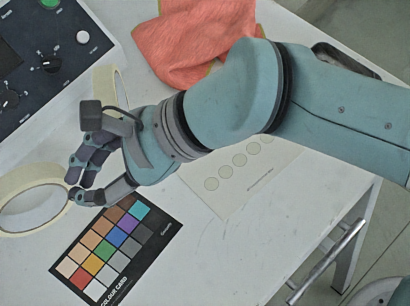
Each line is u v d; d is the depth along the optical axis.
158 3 0.836
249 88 0.453
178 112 0.506
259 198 0.681
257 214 0.672
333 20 1.753
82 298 0.646
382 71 0.744
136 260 0.659
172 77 0.755
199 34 0.778
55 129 0.756
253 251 0.652
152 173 0.533
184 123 0.502
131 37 0.814
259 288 0.632
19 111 0.711
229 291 0.634
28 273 0.668
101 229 0.682
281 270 0.638
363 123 0.403
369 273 1.391
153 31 0.791
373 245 1.421
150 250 0.663
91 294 0.647
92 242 0.675
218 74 0.485
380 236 1.430
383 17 1.738
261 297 0.627
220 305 0.628
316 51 0.759
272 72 0.446
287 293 1.390
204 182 0.696
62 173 0.646
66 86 0.731
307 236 0.653
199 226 0.672
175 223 0.675
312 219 0.662
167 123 0.509
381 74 0.742
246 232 0.663
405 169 0.390
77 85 0.738
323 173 0.687
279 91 0.448
